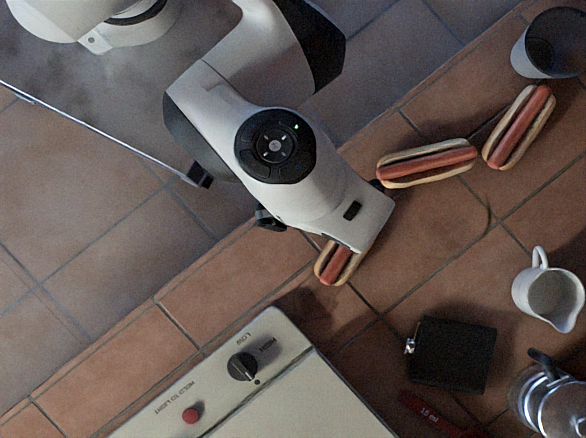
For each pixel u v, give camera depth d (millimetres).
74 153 2460
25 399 1571
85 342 2467
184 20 1686
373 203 1191
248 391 1557
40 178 2457
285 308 1587
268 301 1585
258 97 1113
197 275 1580
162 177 2471
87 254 2464
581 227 1607
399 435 1598
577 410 1441
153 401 1552
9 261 2456
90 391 1574
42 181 2457
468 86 1596
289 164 1057
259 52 1110
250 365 1539
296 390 1523
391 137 1591
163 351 1579
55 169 2459
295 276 1588
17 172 2454
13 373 2460
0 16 1672
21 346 2460
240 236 1583
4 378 2459
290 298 1587
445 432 1585
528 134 1577
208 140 1109
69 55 1678
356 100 2491
